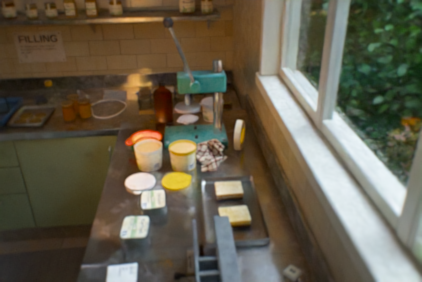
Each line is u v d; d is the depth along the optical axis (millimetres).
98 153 2220
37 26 2521
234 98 2503
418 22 2383
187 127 1911
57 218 2398
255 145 1784
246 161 1661
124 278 1109
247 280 1096
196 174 1579
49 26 2526
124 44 2611
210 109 1977
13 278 2231
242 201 1407
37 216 2381
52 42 2567
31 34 2536
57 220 2405
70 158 2221
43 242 2493
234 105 2403
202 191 1432
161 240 1244
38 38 2550
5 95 2617
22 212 2360
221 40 2647
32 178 2260
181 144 1633
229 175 1568
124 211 1377
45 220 2398
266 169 1603
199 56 2685
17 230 2477
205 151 1708
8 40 2546
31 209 2358
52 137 2138
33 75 2660
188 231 1279
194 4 2363
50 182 2281
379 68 2603
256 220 1314
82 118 2272
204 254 1164
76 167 2249
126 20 2308
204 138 1806
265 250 1197
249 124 1979
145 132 1813
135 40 2605
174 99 2495
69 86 2694
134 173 1594
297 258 1166
